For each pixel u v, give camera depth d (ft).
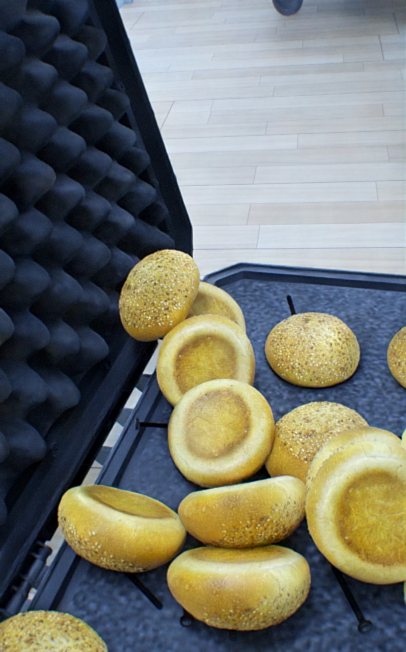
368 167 3.793
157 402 1.780
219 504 1.252
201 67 5.496
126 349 1.853
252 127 4.406
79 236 1.656
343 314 1.991
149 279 1.669
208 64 5.541
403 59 5.185
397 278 2.082
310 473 1.324
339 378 1.724
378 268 3.000
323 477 1.180
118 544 1.238
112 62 1.908
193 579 1.156
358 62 5.228
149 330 1.676
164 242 2.085
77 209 1.751
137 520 1.272
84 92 1.717
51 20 1.609
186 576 1.167
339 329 1.764
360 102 4.573
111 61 1.904
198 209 3.591
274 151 4.080
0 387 1.371
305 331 1.755
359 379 1.767
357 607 1.260
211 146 4.226
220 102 4.823
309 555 1.376
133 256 1.993
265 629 1.263
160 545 1.265
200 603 1.147
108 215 1.785
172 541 1.286
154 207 2.092
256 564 1.164
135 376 1.832
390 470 1.164
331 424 1.492
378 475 1.166
